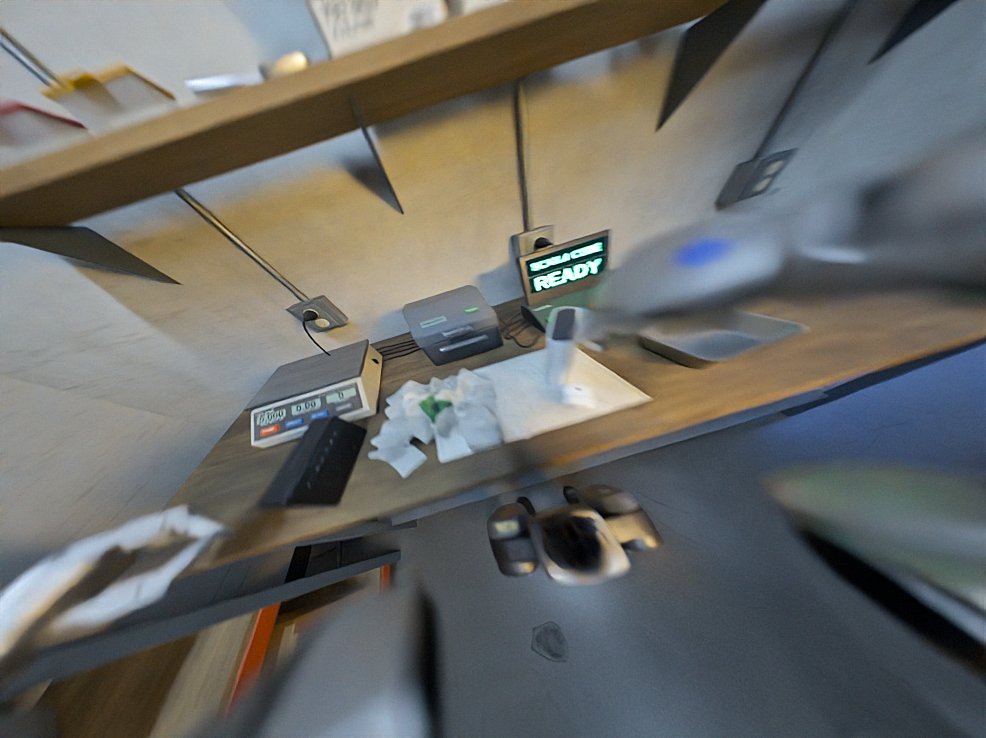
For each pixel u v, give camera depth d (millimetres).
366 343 576
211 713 369
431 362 569
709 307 117
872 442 844
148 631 348
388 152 415
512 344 540
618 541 346
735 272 100
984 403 852
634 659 611
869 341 316
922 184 66
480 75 317
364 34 240
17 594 158
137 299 507
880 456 808
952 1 394
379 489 326
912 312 335
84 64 288
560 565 286
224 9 281
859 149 626
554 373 351
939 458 767
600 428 315
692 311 121
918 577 71
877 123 581
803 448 883
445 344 480
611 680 595
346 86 252
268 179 406
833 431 902
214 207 419
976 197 57
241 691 99
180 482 768
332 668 86
